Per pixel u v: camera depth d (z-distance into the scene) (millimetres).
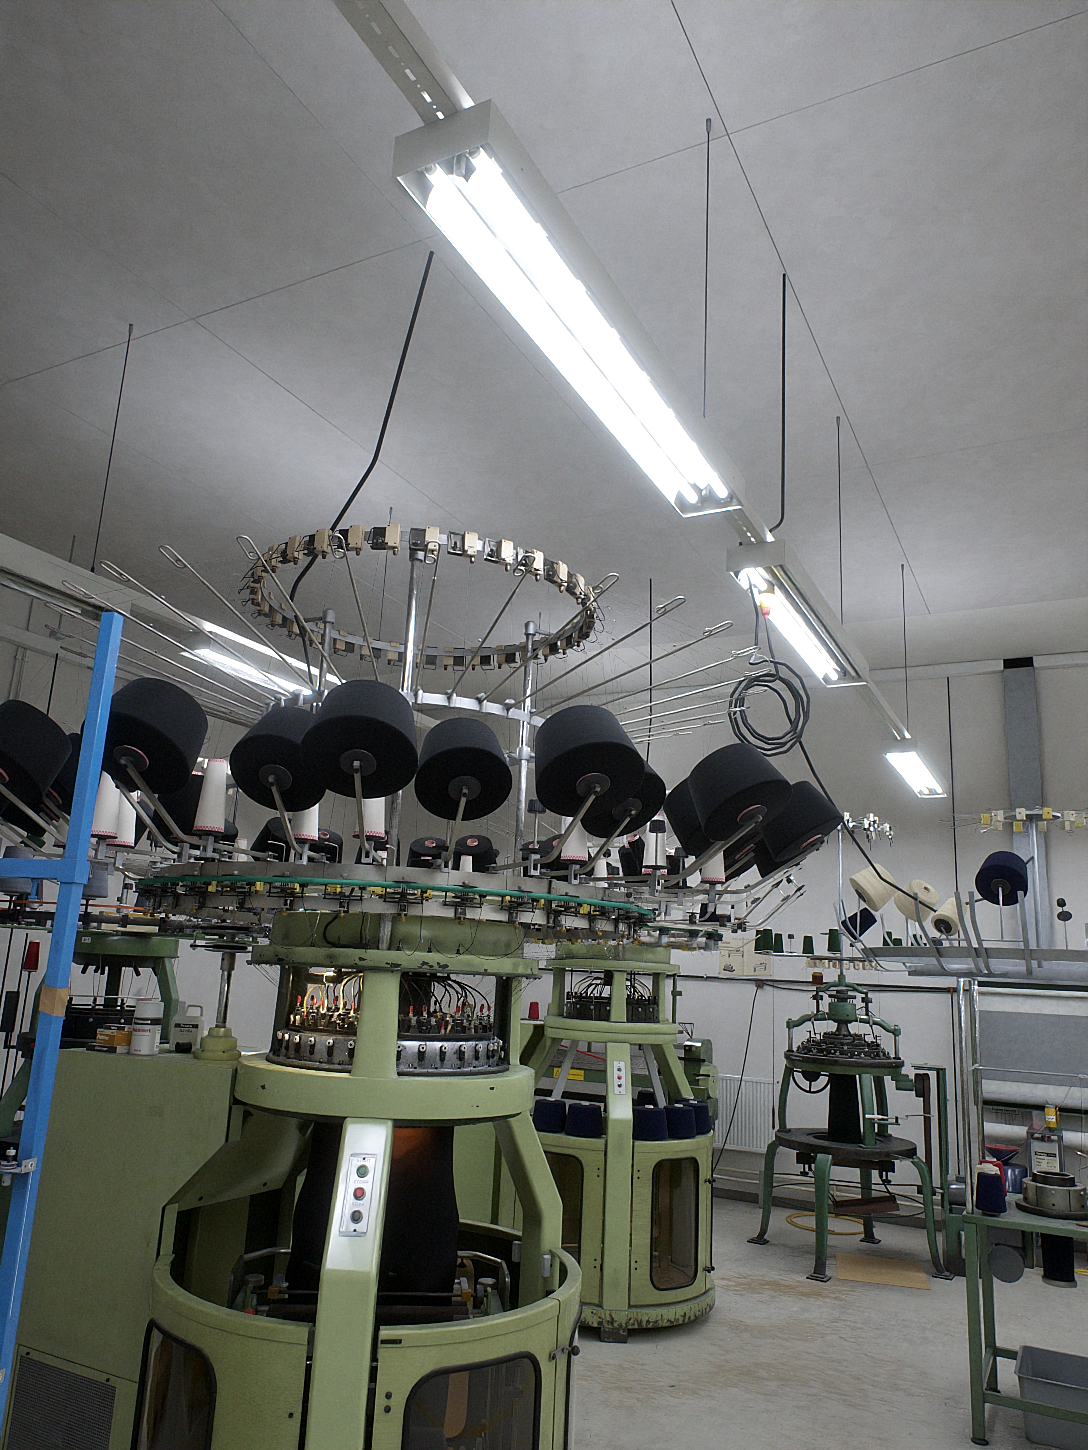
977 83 3238
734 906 6121
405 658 3112
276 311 4556
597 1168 5526
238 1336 2565
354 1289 2531
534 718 3213
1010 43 3097
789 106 3358
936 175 3610
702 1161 5790
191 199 3908
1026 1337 5729
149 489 6367
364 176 3750
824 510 6183
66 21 3186
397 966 2896
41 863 1789
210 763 2486
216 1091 3133
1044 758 8614
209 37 3215
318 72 3322
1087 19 3009
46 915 5133
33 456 6016
